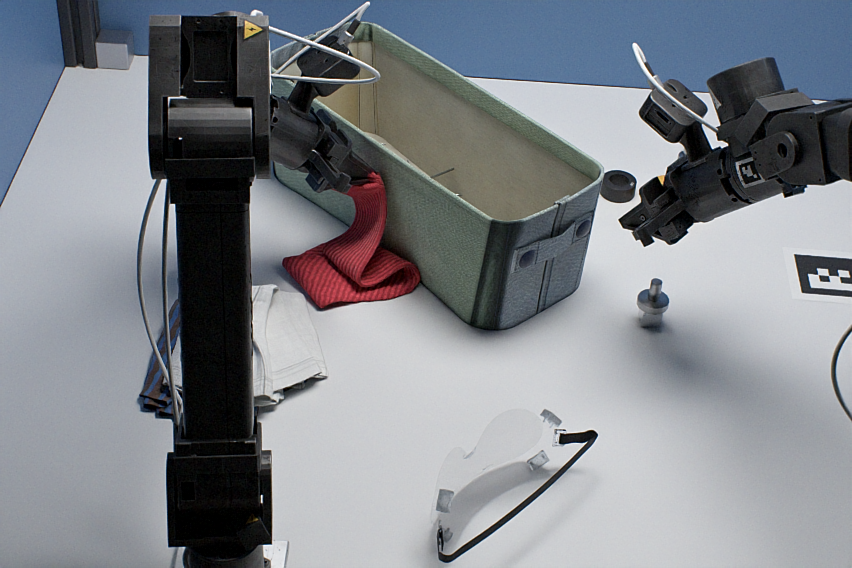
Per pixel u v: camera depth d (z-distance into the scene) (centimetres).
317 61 134.4
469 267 139.7
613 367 140.3
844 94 179.9
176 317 139.8
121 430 130.6
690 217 132.5
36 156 163.1
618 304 147.8
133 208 156.5
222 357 106.2
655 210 131.4
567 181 146.8
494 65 179.7
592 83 180.6
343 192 133.4
